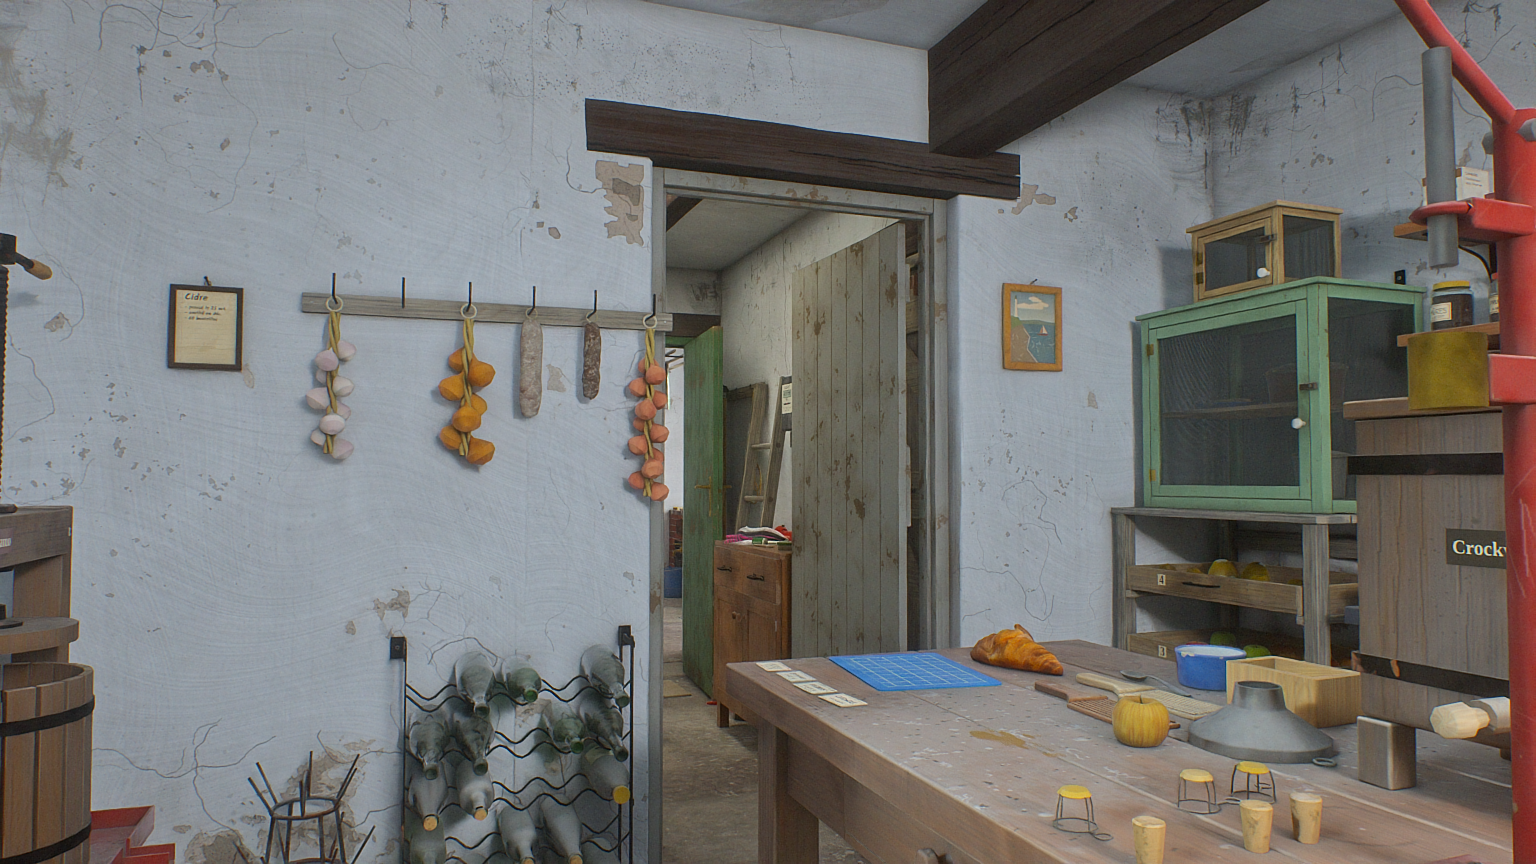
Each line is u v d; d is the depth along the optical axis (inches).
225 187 86.17
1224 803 32.66
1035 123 101.63
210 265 85.51
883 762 38.85
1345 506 93.97
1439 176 23.90
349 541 88.48
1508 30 91.52
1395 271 101.59
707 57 102.33
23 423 80.23
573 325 95.74
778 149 104.63
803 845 54.57
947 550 112.78
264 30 87.78
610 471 97.10
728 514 222.11
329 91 89.41
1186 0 75.21
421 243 91.67
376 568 89.19
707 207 176.63
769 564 150.42
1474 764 37.25
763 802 55.59
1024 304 114.06
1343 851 28.62
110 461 82.27
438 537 91.13
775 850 54.01
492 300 93.74
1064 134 117.74
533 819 93.06
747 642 159.67
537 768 93.38
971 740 40.99
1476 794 33.70
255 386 86.38
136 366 83.25
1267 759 37.62
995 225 113.71
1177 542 121.22
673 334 226.50
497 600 92.76
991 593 111.65
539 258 95.41
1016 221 114.75
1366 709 34.99
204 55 86.00
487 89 94.30
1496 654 30.79
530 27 96.05
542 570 94.38
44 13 81.89
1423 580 33.10
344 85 89.87
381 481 89.63
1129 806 32.68
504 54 95.03
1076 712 45.87
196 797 83.44
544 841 93.33
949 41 107.01
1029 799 33.43
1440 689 32.47
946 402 113.52
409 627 89.97
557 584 94.80
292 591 86.70
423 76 92.31
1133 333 120.12
